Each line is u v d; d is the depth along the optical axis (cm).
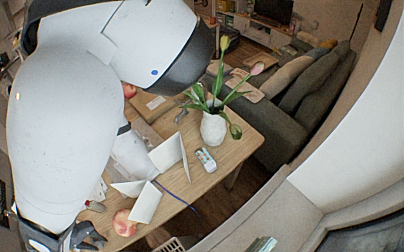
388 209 13.3
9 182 91.1
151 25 11.0
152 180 57.5
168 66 13.8
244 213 38.9
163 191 55.0
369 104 16.9
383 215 14.3
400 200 11.1
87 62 8.2
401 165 13.7
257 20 231.0
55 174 7.4
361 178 22.4
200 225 108.6
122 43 10.9
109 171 58.0
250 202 40.7
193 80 15.8
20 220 7.0
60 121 6.4
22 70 5.2
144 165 53.7
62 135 6.6
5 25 101.3
